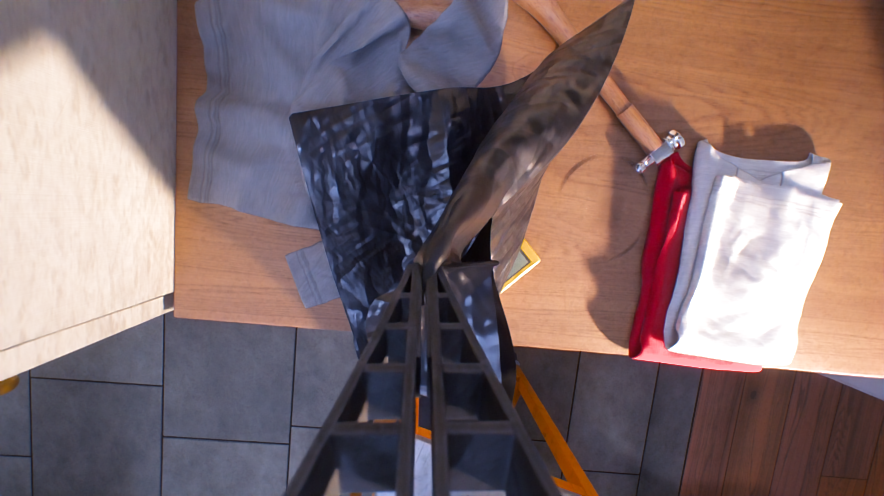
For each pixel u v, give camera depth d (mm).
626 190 402
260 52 359
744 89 393
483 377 80
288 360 1342
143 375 1330
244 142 379
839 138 404
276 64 361
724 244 390
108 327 334
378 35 347
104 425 1348
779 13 385
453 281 146
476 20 352
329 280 401
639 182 402
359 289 386
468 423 67
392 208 371
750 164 401
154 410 1347
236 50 360
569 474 763
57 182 264
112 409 1341
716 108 395
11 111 232
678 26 383
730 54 388
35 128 246
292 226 394
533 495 60
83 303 293
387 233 376
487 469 70
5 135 230
